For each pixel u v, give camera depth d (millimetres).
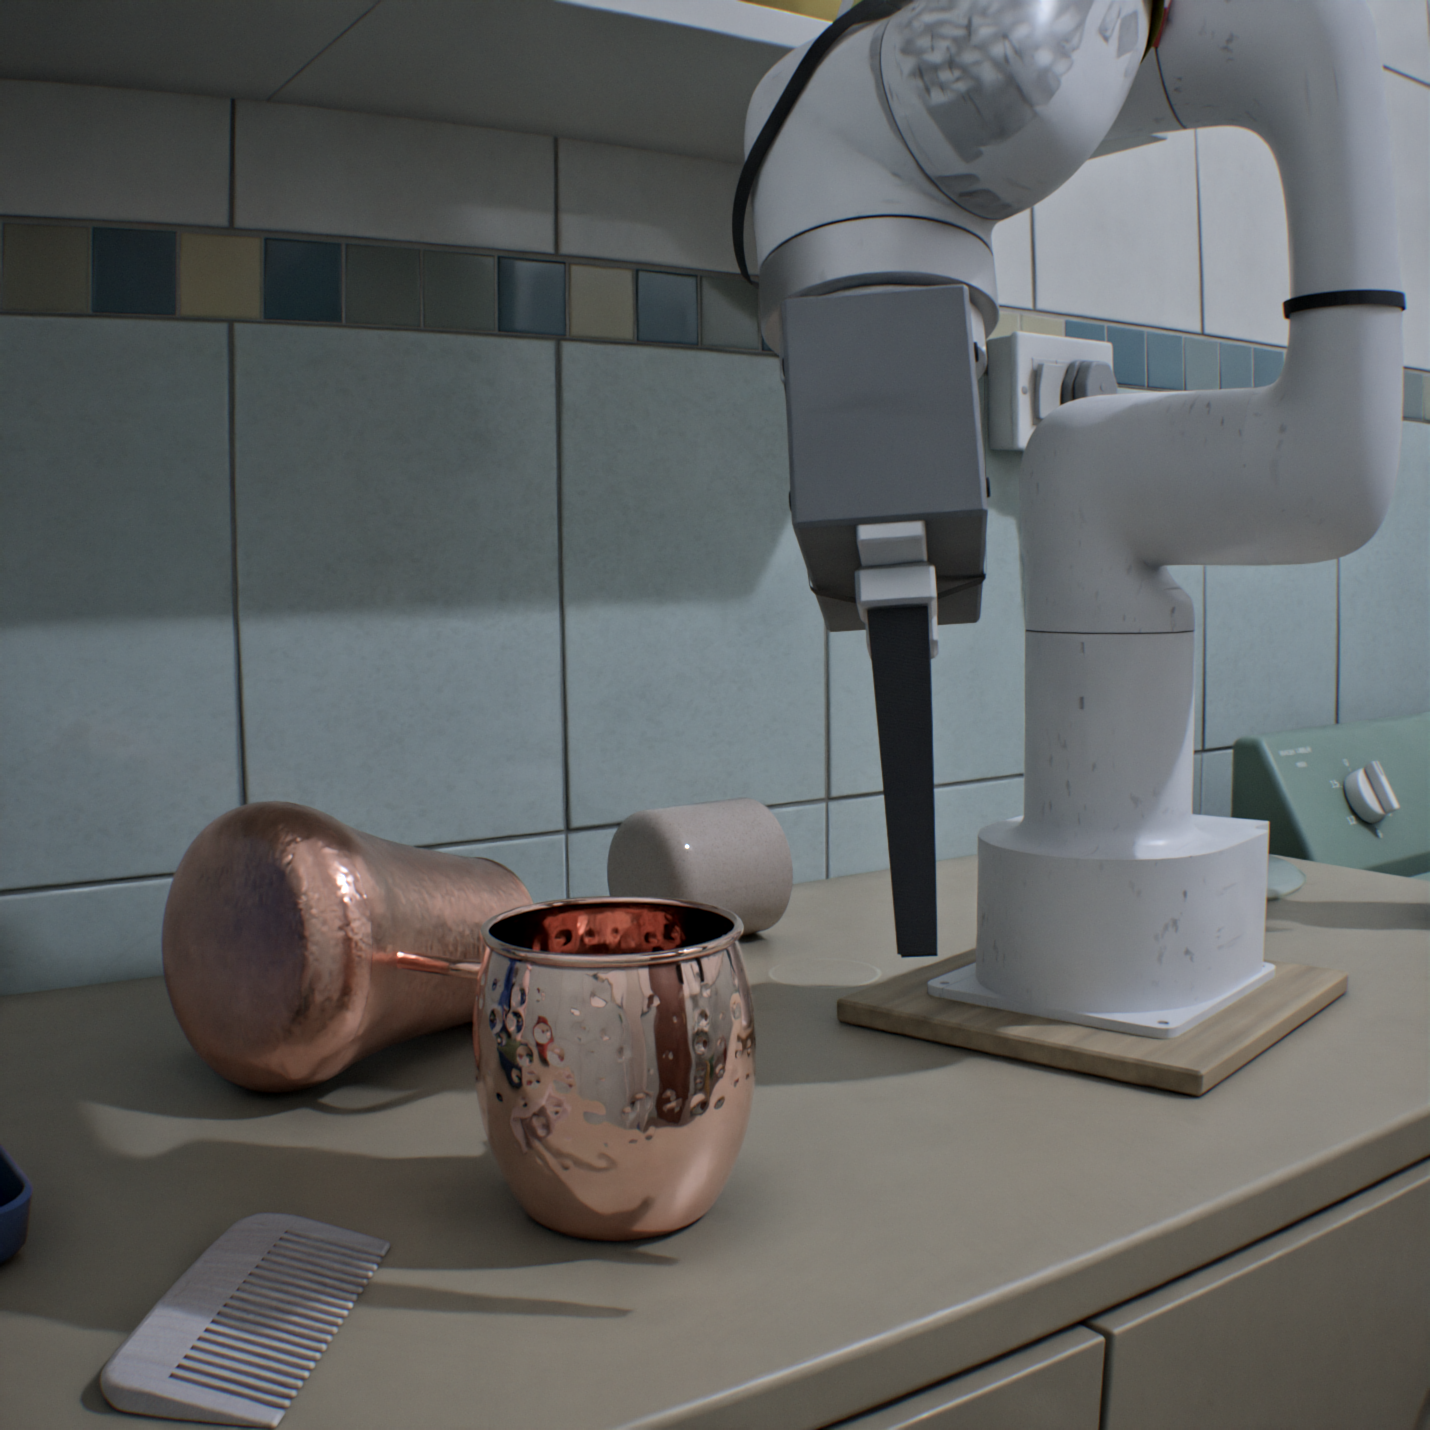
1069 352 1118
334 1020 590
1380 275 606
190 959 629
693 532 985
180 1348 390
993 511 1129
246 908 611
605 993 464
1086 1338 460
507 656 918
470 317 890
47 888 777
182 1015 630
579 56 758
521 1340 418
